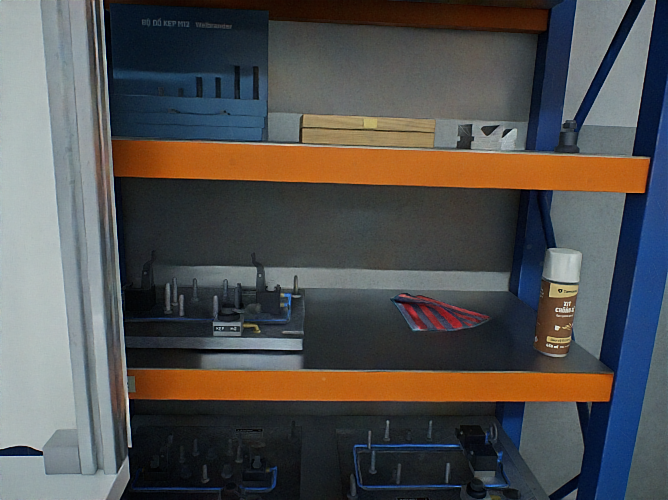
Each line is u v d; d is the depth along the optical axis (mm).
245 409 1414
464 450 1146
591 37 1239
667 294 1403
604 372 885
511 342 1002
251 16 1043
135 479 1071
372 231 1319
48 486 536
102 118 500
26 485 536
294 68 1219
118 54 1046
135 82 1059
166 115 1007
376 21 1151
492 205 1320
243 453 1083
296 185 1282
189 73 1061
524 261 1286
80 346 522
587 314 1404
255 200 1285
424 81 1242
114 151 758
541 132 1215
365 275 1345
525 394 886
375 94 1243
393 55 1224
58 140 475
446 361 904
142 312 1016
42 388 577
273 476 1098
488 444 1160
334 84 1232
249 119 1017
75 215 498
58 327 570
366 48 1218
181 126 963
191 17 1037
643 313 855
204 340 903
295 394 863
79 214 501
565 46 1173
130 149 759
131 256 1300
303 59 1216
